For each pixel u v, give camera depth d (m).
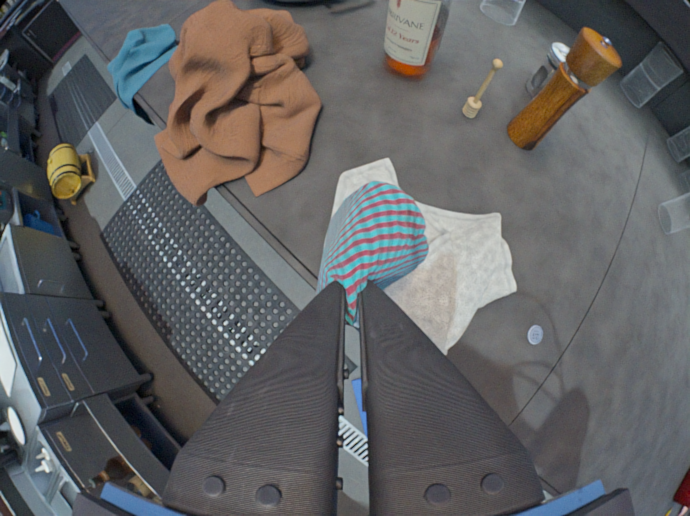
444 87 0.365
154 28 0.387
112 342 1.011
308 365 0.071
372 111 0.358
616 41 0.330
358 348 1.196
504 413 0.299
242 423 0.053
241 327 1.209
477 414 0.053
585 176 0.344
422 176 0.344
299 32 0.317
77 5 0.523
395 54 0.322
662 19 0.116
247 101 0.321
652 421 0.276
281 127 0.342
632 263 0.323
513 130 0.338
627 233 0.330
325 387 0.064
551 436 0.290
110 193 1.329
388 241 0.116
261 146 0.350
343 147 0.351
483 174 0.344
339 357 0.075
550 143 0.352
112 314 1.222
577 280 0.321
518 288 0.322
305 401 0.060
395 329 0.084
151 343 1.204
